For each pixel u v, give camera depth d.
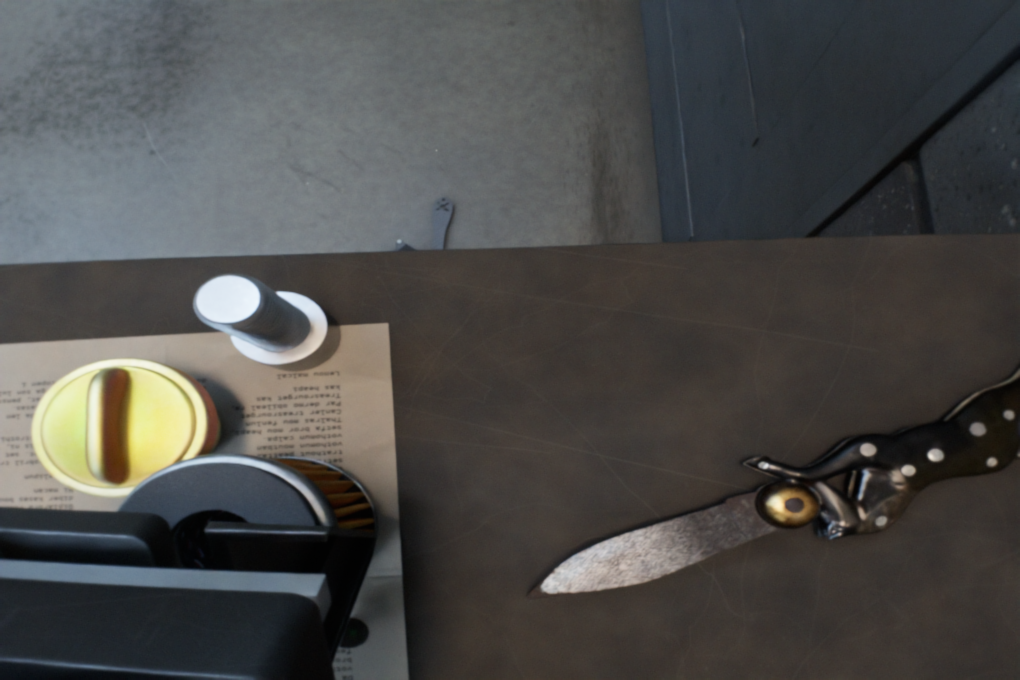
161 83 1.331
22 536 0.127
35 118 1.328
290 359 0.267
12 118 1.331
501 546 0.271
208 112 1.314
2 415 0.288
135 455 0.242
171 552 0.133
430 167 1.274
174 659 0.105
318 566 0.173
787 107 0.629
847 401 0.277
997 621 0.258
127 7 1.371
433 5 1.341
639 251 0.292
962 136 0.375
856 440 0.259
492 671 0.262
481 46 1.319
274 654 0.106
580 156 1.267
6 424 0.287
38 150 1.314
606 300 0.289
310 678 0.114
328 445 0.280
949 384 0.276
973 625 0.258
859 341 0.281
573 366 0.284
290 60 1.330
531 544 0.271
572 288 0.290
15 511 0.132
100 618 0.113
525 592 0.267
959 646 0.256
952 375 0.277
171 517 0.207
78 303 0.297
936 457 0.256
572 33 1.317
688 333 0.285
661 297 0.288
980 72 0.345
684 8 0.977
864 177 0.481
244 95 1.319
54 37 1.365
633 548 0.256
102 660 0.104
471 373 0.285
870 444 0.258
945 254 0.287
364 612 0.267
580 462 0.276
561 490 0.274
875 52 0.460
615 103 1.285
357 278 0.295
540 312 0.289
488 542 0.271
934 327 0.281
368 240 1.251
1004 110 0.338
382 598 0.268
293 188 1.277
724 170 0.834
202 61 1.337
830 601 0.262
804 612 0.262
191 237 1.265
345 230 1.257
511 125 1.285
